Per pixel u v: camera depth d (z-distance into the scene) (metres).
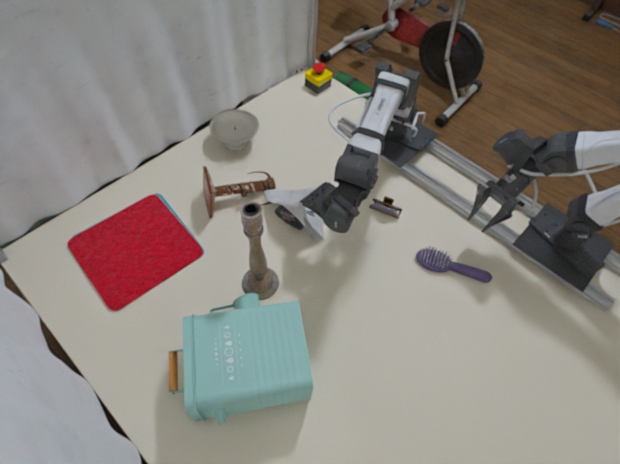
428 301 1.048
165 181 1.218
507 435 0.887
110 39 0.957
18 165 0.974
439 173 1.283
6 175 0.980
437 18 3.264
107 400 0.889
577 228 1.011
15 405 0.475
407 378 0.942
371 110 0.851
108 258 1.067
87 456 0.589
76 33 0.906
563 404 0.927
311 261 1.095
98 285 1.025
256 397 0.791
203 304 1.017
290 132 1.351
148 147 1.240
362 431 0.879
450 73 2.536
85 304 1.003
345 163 0.823
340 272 1.081
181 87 1.198
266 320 0.863
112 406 0.883
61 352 1.747
